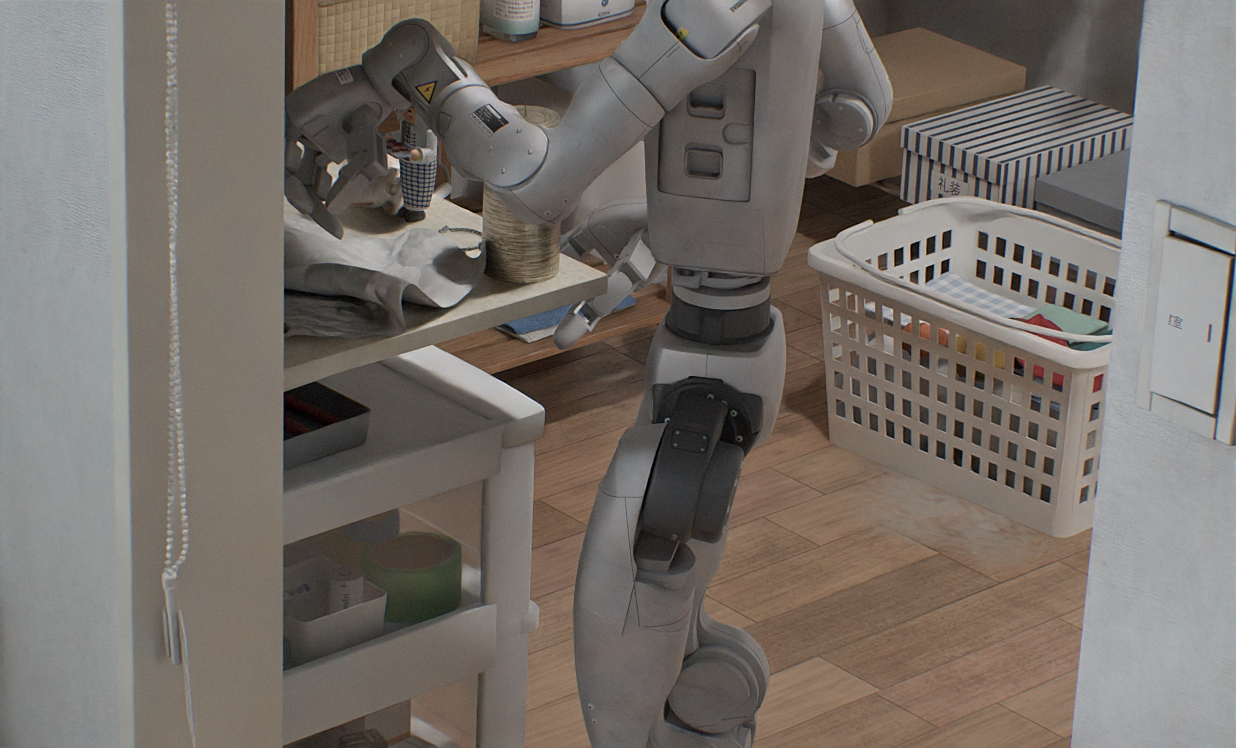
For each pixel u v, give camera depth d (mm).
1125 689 2129
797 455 4821
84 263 2895
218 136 2842
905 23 5871
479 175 2967
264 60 2848
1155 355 2030
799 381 5047
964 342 4661
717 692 3455
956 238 4977
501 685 3451
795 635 4347
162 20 2769
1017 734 4144
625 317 4854
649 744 3254
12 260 2979
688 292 3187
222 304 2900
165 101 2796
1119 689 2132
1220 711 2075
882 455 4799
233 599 3010
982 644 4345
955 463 4810
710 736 3490
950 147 5202
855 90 3280
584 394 4976
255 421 2963
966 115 5318
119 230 2817
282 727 3096
